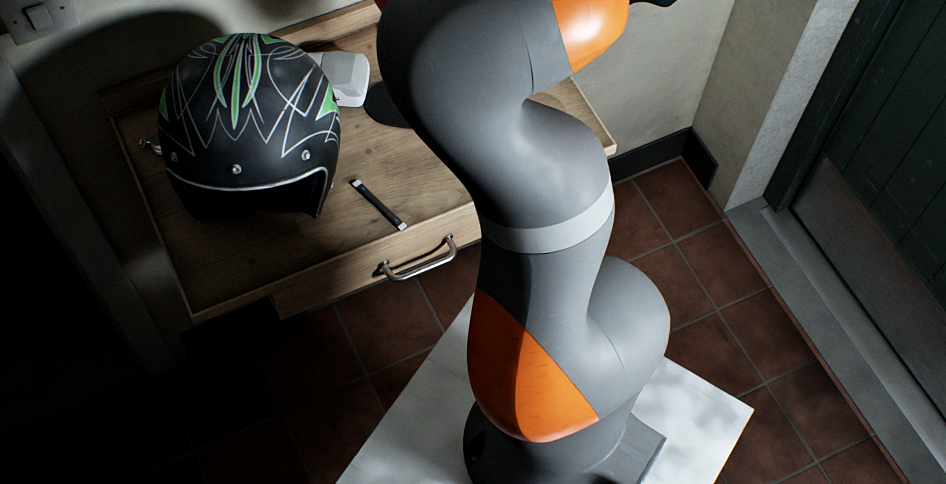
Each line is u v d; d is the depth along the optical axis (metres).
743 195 2.726
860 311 2.629
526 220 1.012
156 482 2.391
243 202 1.630
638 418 1.563
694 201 2.771
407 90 0.909
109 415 2.461
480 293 1.129
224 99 1.425
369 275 1.712
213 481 2.395
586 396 1.145
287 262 1.609
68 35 1.576
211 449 2.429
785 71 2.260
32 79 1.614
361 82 1.723
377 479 1.510
